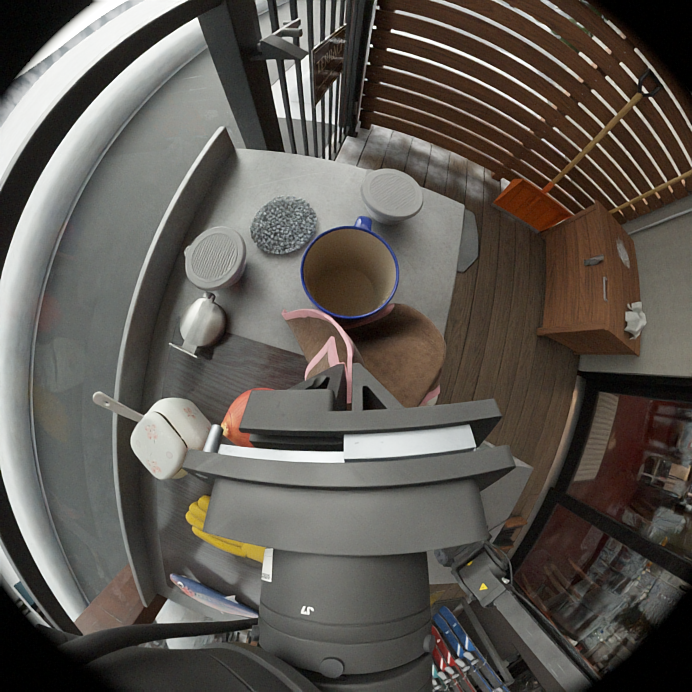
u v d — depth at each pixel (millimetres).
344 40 408
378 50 598
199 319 246
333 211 284
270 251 276
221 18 95
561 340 1133
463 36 398
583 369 1203
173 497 250
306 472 57
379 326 226
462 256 1205
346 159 1182
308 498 54
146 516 244
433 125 1007
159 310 263
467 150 1100
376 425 66
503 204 1187
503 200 1158
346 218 285
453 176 1230
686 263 397
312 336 213
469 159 1167
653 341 655
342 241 207
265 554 53
